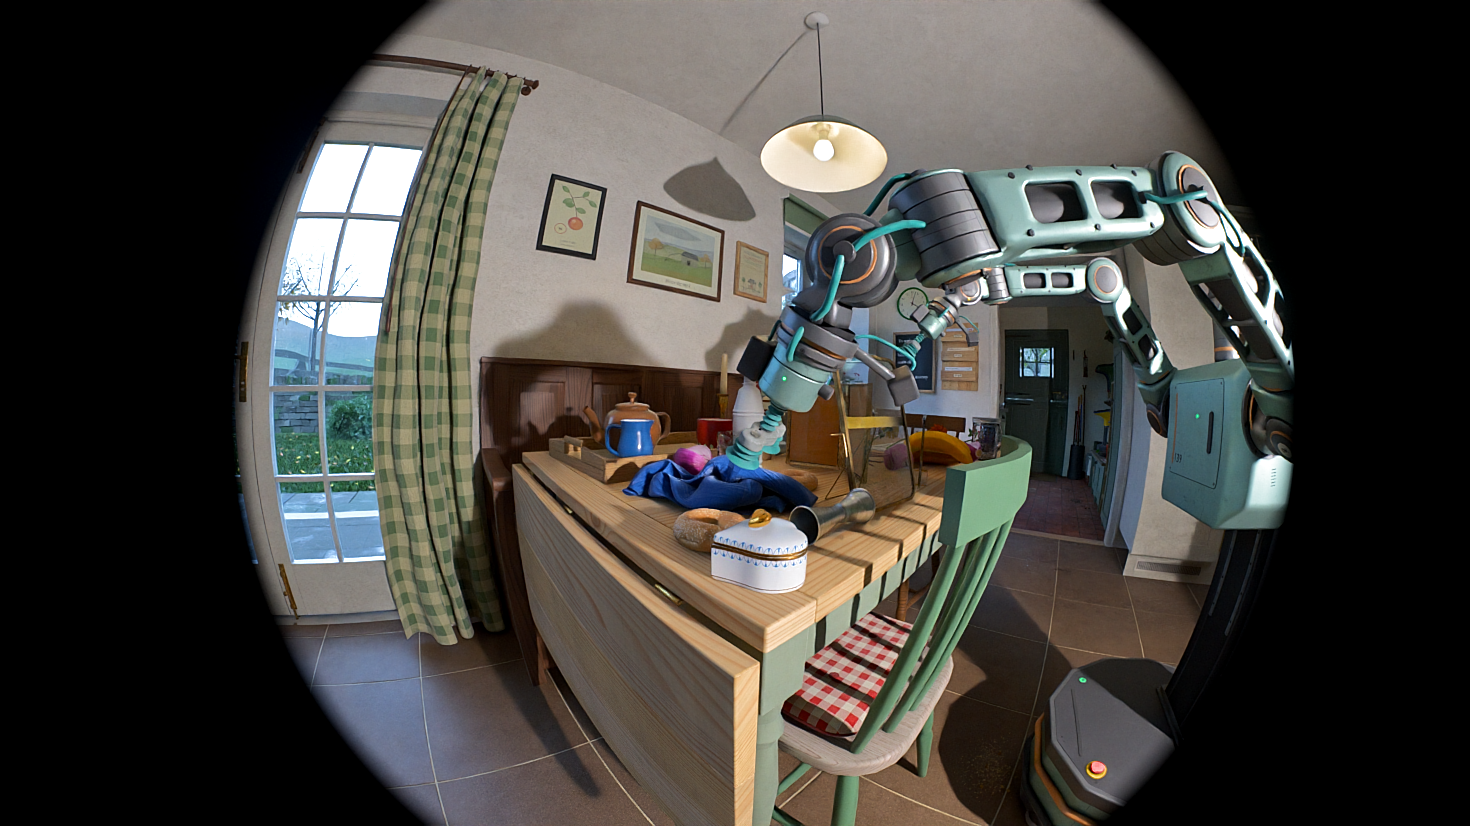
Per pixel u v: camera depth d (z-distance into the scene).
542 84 1.033
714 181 1.781
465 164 0.817
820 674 0.487
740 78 1.297
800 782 0.616
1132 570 1.324
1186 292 1.073
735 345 1.981
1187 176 0.129
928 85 1.195
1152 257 0.207
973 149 1.600
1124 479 1.724
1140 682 0.444
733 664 0.227
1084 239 0.193
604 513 0.452
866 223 0.243
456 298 0.909
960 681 0.937
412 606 0.829
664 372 1.629
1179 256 0.175
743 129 1.710
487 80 0.854
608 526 0.414
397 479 0.788
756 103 1.484
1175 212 0.148
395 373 0.825
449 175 0.863
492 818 0.334
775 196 2.125
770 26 0.969
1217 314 0.189
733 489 0.474
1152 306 1.240
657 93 1.370
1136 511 1.380
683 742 0.273
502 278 1.118
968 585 0.327
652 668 0.299
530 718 0.691
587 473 0.651
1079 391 4.012
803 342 0.284
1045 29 0.637
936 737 0.716
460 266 0.906
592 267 1.379
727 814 0.233
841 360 0.297
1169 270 1.133
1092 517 2.397
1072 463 3.936
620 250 1.460
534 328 1.236
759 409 0.766
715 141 1.751
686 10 0.865
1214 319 0.192
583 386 1.361
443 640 0.826
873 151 0.930
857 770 0.333
